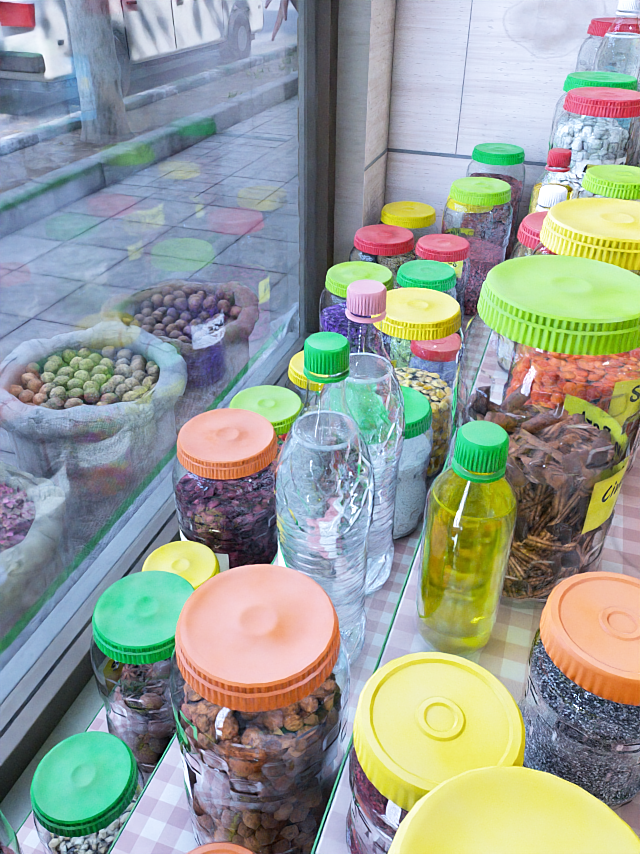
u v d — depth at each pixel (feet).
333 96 4.459
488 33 4.570
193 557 2.676
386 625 2.313
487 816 0.744
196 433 2.727
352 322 4.042
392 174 5.220
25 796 2.601
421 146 5.056
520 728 0.992
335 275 3.989
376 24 4.349
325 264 4.976
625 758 1.164
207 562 2.656
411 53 4.771
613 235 1.614
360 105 4.503
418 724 0.998
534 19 4.452
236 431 2.735
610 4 4.289
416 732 0.990
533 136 4.791
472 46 4.636
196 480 2.899
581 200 1.811
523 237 2.247
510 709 1.016
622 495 1.951
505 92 4.710
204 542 2.761
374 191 5.024
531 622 1.589
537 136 4.783
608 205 1.792
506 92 4.709
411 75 4.840
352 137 4.620
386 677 1.060
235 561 2.804
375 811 1.001
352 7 4.233
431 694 1.040
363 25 4.264
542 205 2.532
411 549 2.598
